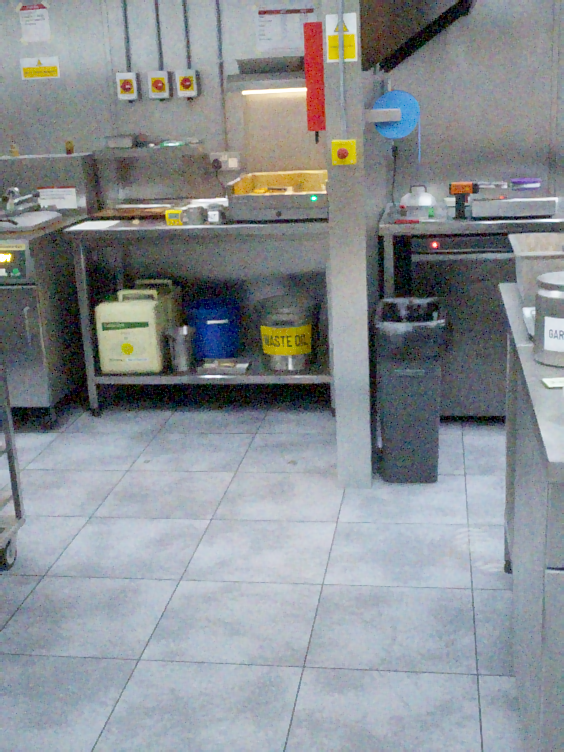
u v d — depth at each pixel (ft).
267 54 15.607
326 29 10.792
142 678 8.560
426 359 11.851
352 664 8.610
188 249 16.729
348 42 10.797
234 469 13.141
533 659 6.013
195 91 15.730
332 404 14.918
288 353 15.094
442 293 13.795
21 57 16.207
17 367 14.500
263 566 10.447
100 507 12.147
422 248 13.661
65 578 10.403
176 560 10.678
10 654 9.040
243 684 8.401
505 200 13.334
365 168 11.522
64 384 15.142
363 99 11.242
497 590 9.722
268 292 16.738
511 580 9.900
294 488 12.424
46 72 16.214
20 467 13.597
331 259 11.529
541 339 6.690
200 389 16.719
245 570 10.380
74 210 16.156
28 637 9.302
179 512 11.888
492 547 10.611
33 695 8.395
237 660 8.757
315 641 8.993
